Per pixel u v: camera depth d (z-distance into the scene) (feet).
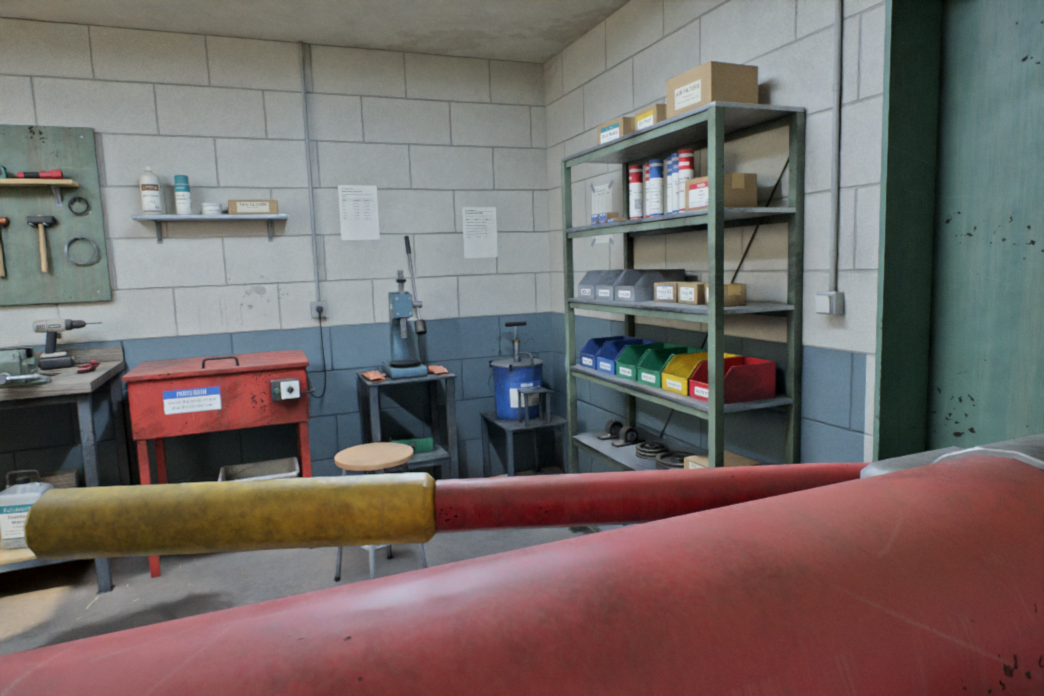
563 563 0.360
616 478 0.693
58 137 9.975
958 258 6.273
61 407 10.427
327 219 11.651
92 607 8.565
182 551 0.670
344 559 9.722
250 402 9.560
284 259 11.449
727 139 7.973
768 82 7.403
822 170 6.795
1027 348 5.765
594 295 9.519
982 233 6.048
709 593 0.348
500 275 12.958
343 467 8.479
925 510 0.428
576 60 11.616
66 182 9.712
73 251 10.185
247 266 11.240
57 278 10.141
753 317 7.915
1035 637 0.391
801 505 0.429
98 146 10.280
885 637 0.357
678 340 9.384
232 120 10.942
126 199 10.487
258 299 11.355
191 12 9.758
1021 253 5.752
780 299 7.481
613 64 10.467
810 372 7.147
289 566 9.555
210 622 0.314
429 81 12.084
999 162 5.865
